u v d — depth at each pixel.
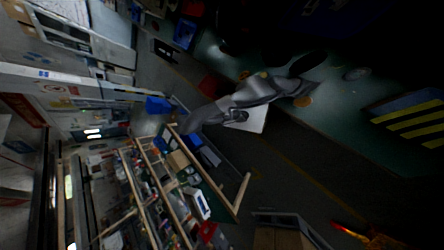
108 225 3.683
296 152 1.025
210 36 0.608
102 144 6.050
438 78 0.236
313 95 0.373
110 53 2.918
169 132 1.209
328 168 0.895
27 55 2.319
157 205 2.049
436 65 0.235
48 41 2.214
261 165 1.288
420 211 0.655
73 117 4.156
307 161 0.981
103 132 5.891
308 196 1.029
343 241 0.921
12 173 3.072
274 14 0.401
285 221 1.224
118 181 5.056
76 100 3.435
